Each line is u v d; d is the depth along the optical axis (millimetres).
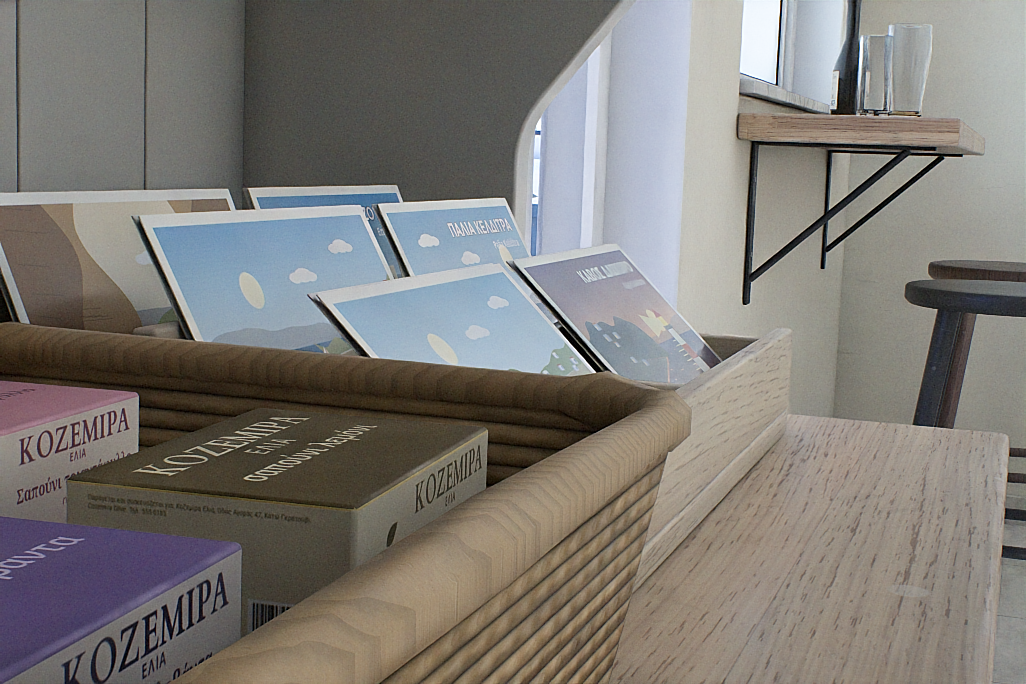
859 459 647
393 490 271
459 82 769
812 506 555
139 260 513
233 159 804
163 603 204
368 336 416
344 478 274
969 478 616
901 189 3199
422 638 184
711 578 454
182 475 271
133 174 716
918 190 3597
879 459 649
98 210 500
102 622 189
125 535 229
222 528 260
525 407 363
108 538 227
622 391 348
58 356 404
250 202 603
